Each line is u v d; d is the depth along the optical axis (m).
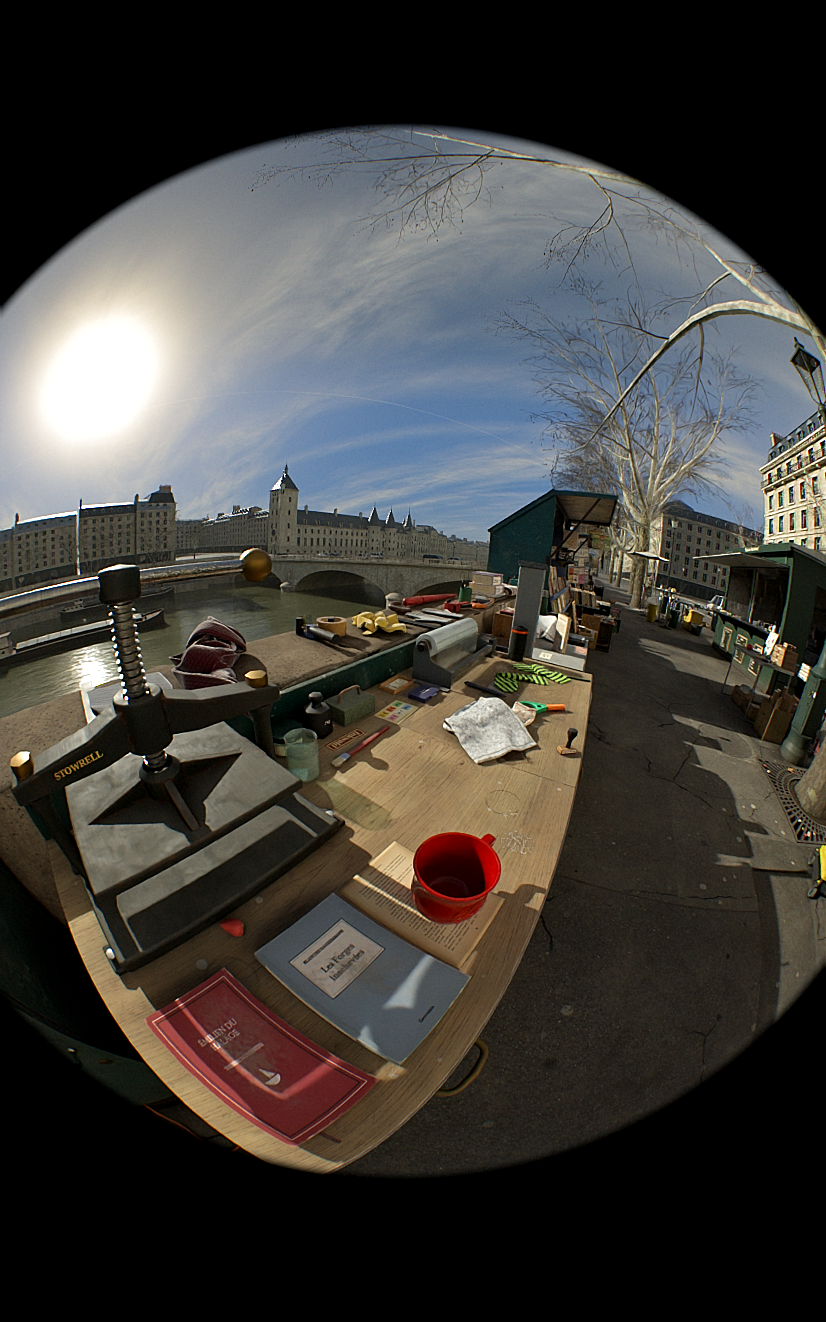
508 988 0.613
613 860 1.085
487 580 2.135
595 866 1.074
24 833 0.211
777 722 1.670
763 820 0.952
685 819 1.214
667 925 0.667
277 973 0.200
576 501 3.019
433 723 0.764
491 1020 0.502
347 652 0.951
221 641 0.814
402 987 0.202
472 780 0.569
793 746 1.350
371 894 0.335
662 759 1.799
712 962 0.380
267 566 0.351
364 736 0.692
